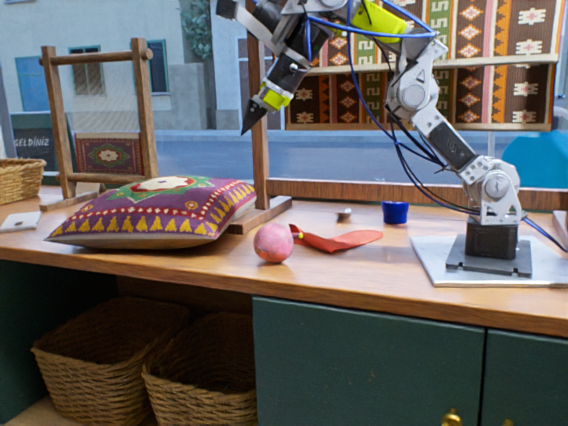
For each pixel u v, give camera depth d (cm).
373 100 102.6
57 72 131.1
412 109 74.5
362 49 96.0
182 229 87.8
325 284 75.4
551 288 71.3
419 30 71.6
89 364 107.9
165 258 90.0
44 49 128.0
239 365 131.4
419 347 70.4
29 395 125.0
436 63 91.7
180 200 92.8
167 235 88.6
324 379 77.9
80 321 132.9
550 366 64.0
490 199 76.7
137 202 93.5
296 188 110.8
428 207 122.4
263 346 80.9
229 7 69.1
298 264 84.6
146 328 142.6
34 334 125.3
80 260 93.1
